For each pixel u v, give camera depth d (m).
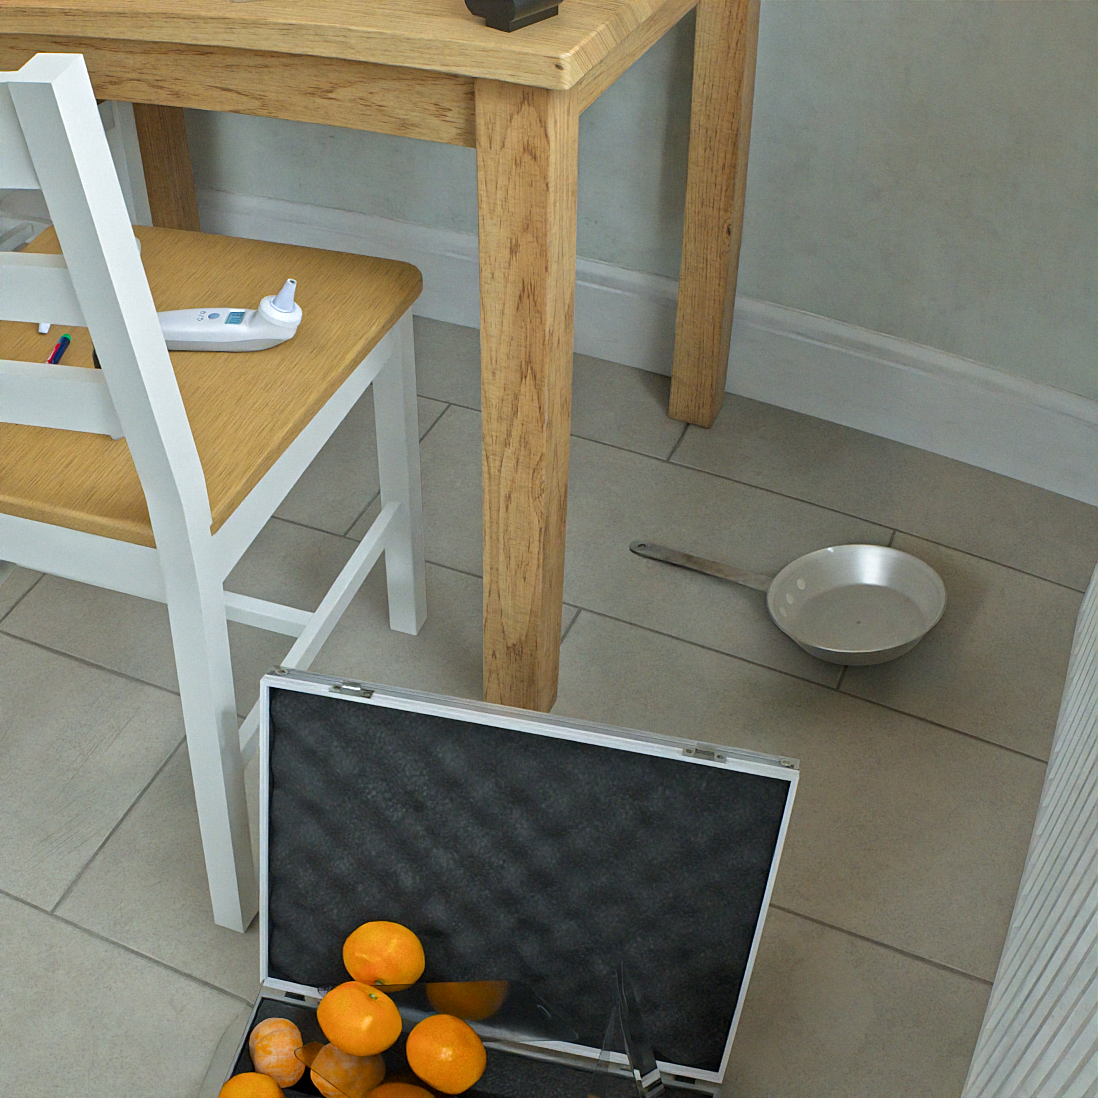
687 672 1.508
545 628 1.356
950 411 1.675
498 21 0.899
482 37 0.896
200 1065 1.243
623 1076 1.150
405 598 1.523
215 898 1.304
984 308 1.558
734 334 1.759
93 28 1.020
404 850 1.124
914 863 1.328
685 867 1.060
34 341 1.200
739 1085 1.193
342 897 1.172
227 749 1.169
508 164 0.980
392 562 1.489
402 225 1.891
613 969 1.122
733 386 1.821
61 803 1.447
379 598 1.610
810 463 1.729
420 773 1.085
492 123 0.959
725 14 1.340
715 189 1.516
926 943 1.268
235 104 1.069
